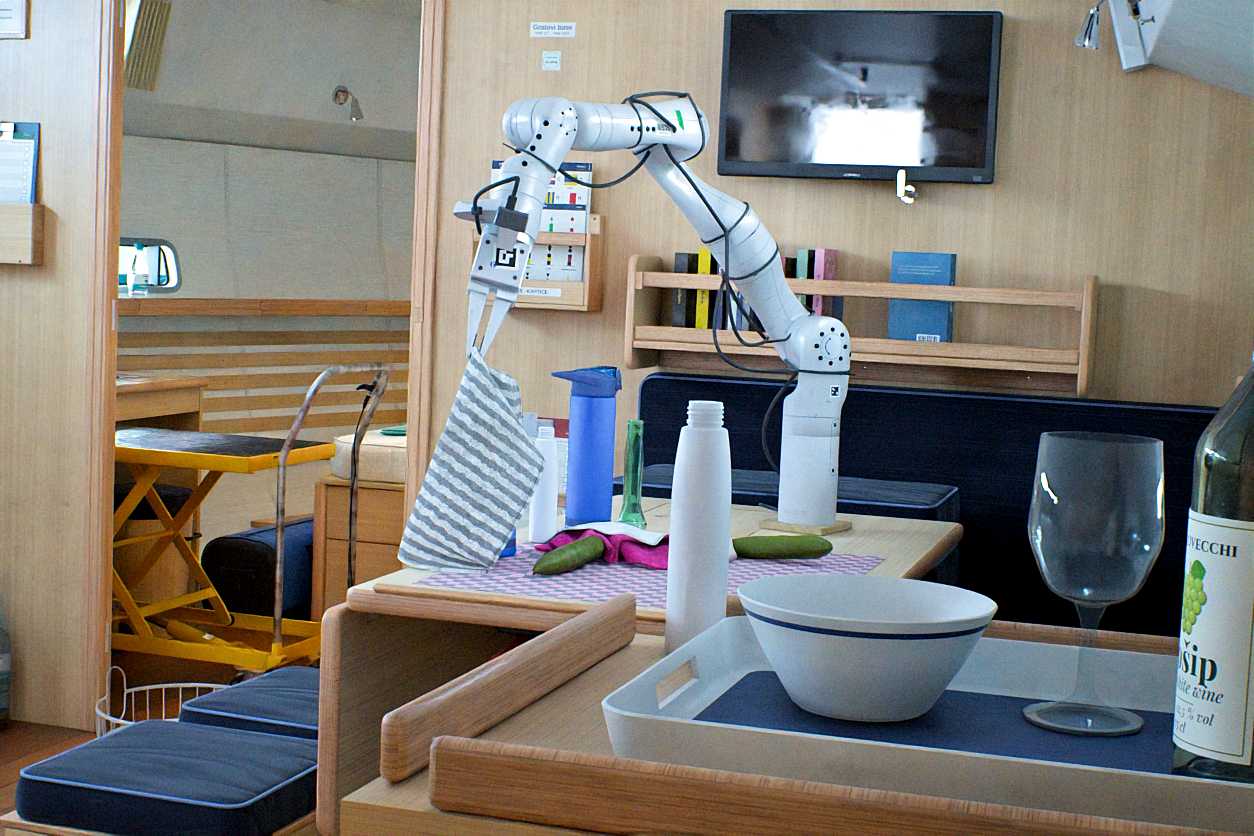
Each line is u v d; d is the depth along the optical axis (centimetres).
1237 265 354.2
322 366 686.3
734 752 91.3
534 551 260.9
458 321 402.9
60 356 433.6
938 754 88.0
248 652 464.2
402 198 720.8
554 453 271.9
